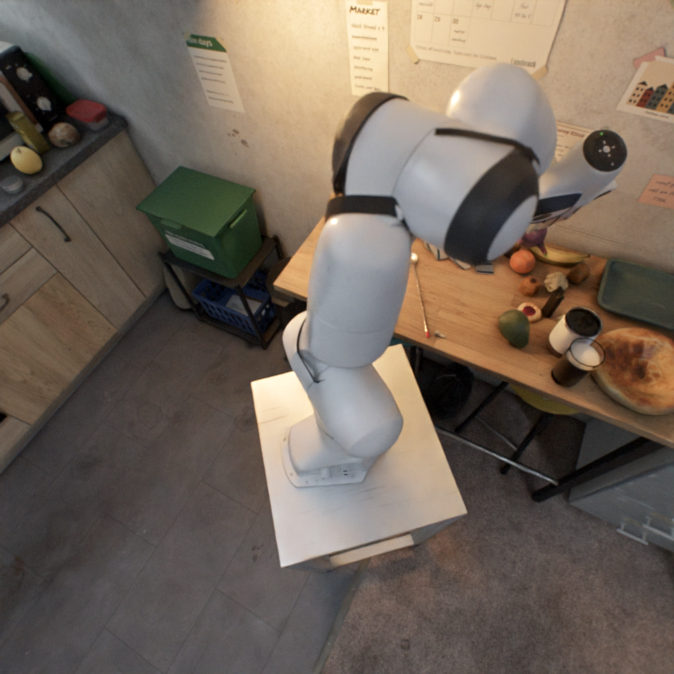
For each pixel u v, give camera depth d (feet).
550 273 3.611
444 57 2.968
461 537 5.218
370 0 2.902
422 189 1.183
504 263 3.702
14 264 4.930
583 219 3.465
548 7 2.478
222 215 4.833
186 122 4.855
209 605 5.023
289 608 4.951
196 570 5.229
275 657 4.716
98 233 5.767
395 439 1.859
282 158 4.585
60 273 5.519
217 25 3.639
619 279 3.514
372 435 1.769
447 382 5.401
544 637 4.642
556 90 2.807
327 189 4.644
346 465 2.690
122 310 6.680
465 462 5.691
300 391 3.235
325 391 1.879
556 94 2.826
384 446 1.824
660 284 3.460
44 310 5.487
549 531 5.183
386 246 1.231
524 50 2.708
